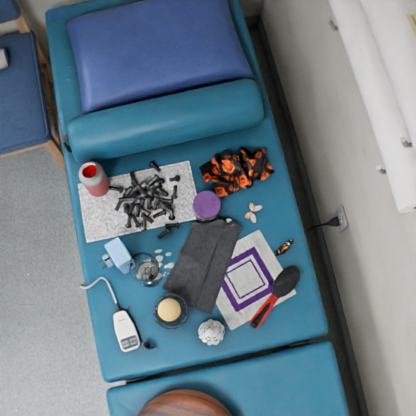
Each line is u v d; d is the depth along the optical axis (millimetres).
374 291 1675
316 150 2009
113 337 1608
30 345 2167
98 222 1686
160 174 1722
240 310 1624
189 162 1735
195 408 1459
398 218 1368
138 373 1586
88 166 1618
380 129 1043
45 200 2312
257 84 1799
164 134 1632
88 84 1708
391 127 1022
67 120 1773
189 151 1744
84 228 1682
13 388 2125
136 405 1561
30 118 1878
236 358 1688
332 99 1690
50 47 1846
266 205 1701
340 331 2174
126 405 1561
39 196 2316
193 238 1672
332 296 2208
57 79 1811
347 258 1902
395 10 906
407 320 1438
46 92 2432
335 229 1981
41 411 2104
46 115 1896
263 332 1609
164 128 1622
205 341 1564
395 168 1018
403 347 1504
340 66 1545
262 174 1697
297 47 1942
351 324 2016
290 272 1608
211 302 1629
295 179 2326
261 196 1707
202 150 1744
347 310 2035
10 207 2305
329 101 1724
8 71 1916
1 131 1862
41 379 2134
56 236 2274
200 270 1633
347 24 1091
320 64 1726
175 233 1682
